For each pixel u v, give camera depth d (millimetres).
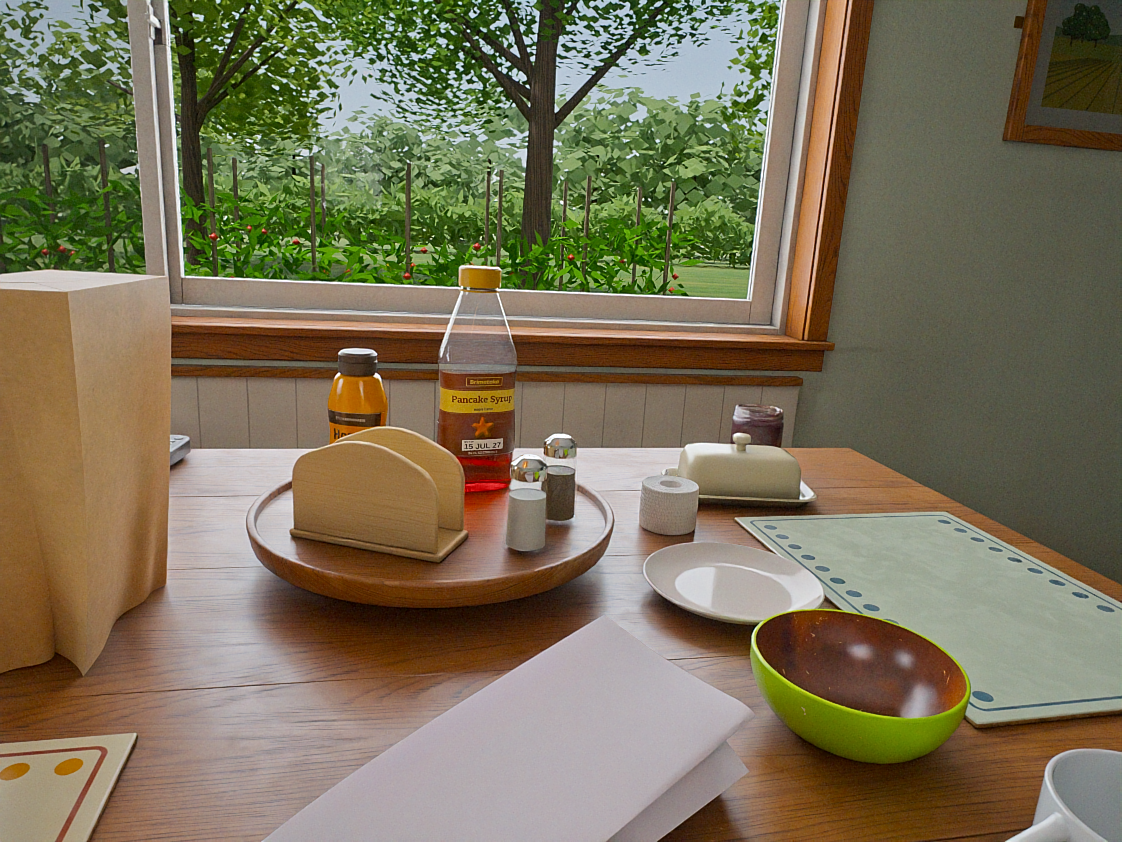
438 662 591
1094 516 2267
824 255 1876
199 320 1668
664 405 1883
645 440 1896
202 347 1647
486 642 623
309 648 600
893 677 568
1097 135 1936
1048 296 2050
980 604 730
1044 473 2192
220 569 722
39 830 406
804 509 978
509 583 633
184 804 436
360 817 409
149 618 629
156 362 614
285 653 591
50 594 553
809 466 1168
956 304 2000
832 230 1864
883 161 1863
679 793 434
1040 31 1838
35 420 502
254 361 1688
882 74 1809
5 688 529
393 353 1731
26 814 416
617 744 432
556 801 402
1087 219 2015
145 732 493
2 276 544
